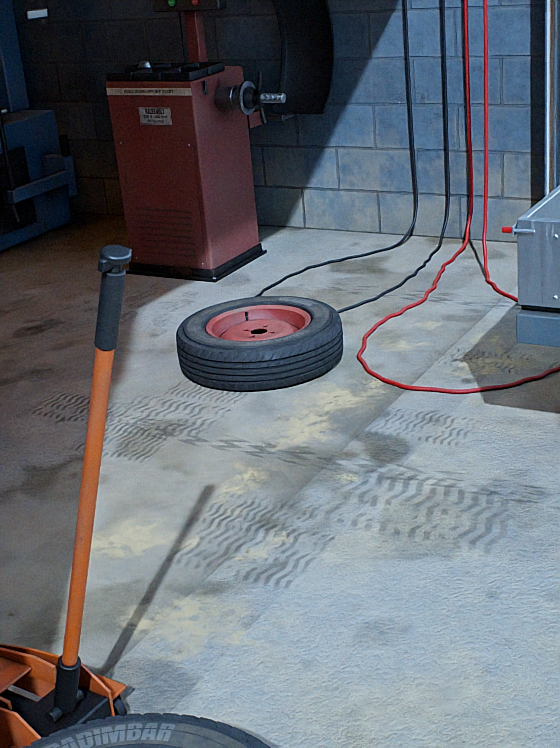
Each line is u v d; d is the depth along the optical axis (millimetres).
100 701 2196
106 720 1845
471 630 2486
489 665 2371
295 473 3229
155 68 4832
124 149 4903
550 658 2375
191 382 3906
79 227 5964
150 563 2852
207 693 2364
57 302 4839
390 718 2246
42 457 3463
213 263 4911
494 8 4726
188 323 3995
